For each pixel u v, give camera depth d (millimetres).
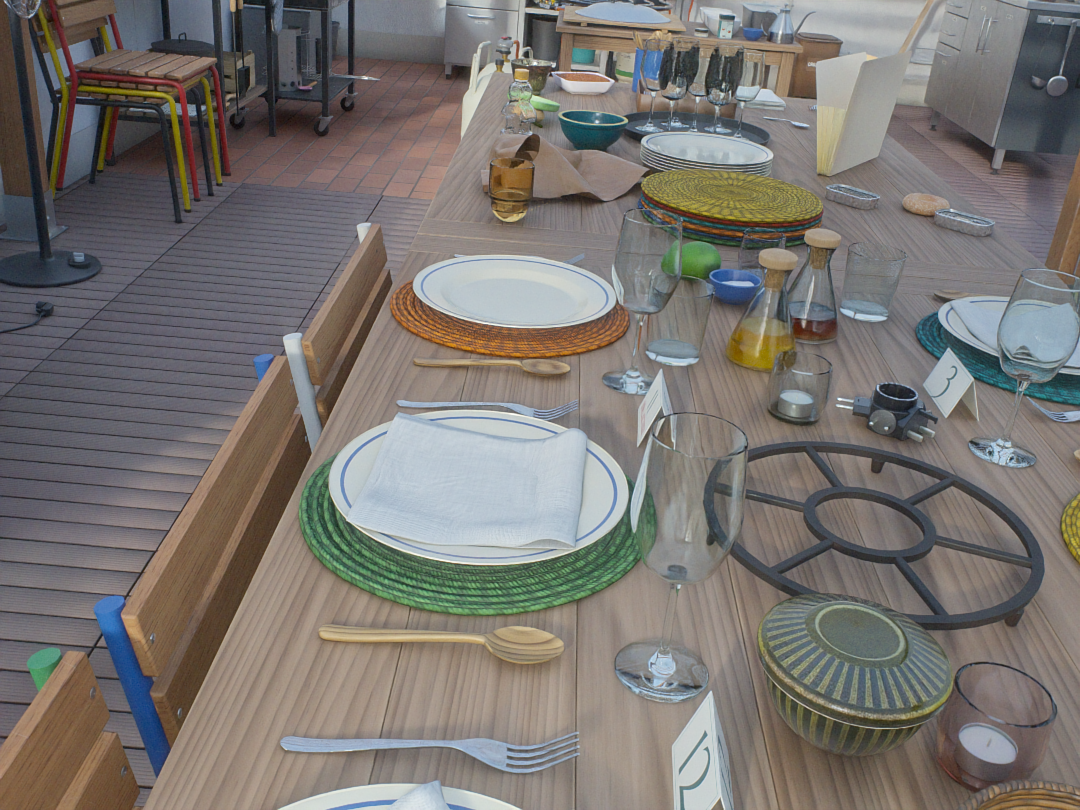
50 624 1924
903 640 712
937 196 2075
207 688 742
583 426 1143
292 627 808
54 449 2472
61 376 2808
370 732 717
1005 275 1740
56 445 2490
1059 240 3661
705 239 1771
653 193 1835
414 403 1154
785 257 1271
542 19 7245
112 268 3546
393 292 1456
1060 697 804
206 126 4569
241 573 968
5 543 2132
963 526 1018
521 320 1361
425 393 1185
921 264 1759
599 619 846
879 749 695
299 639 796
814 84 7340
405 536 876
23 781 641
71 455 2454
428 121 5970
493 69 4835
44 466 2403
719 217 1750
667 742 730
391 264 3793
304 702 737
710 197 1846
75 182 4392
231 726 712
